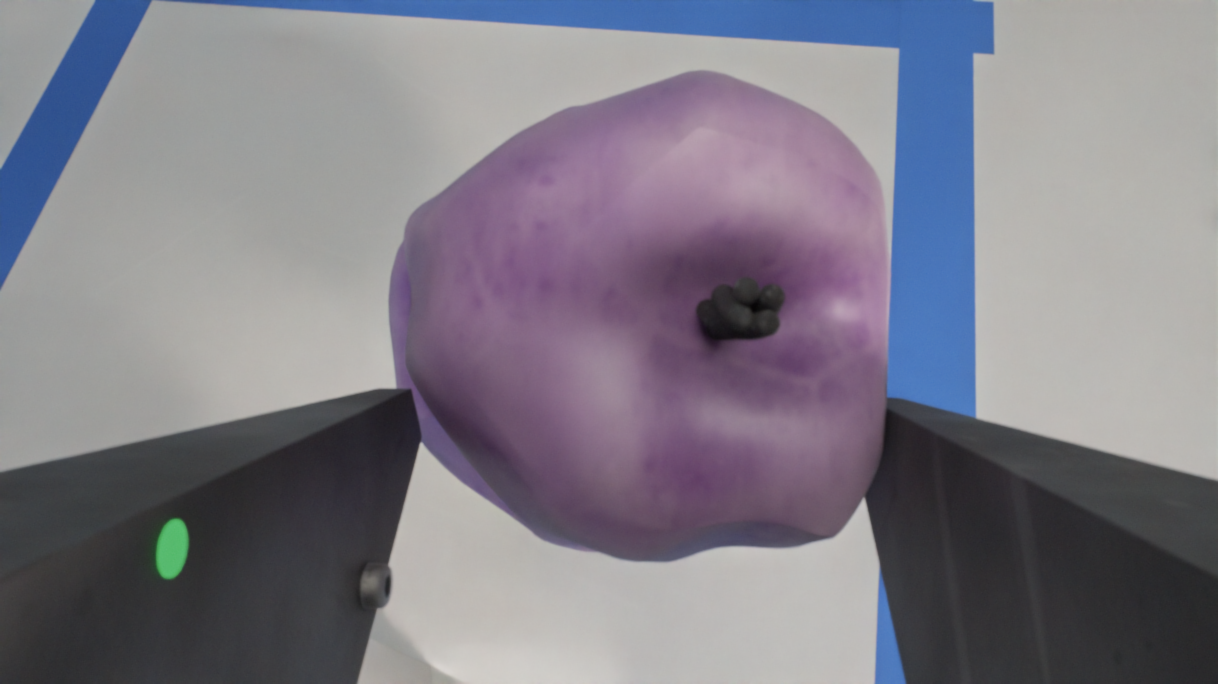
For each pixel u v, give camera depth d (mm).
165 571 66
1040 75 401
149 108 442
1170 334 342
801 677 300
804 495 110
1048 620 73
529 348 108
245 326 381
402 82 434
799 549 319
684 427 109
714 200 103
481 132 416
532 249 108
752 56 421
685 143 102
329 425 102
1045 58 405
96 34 468
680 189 103
